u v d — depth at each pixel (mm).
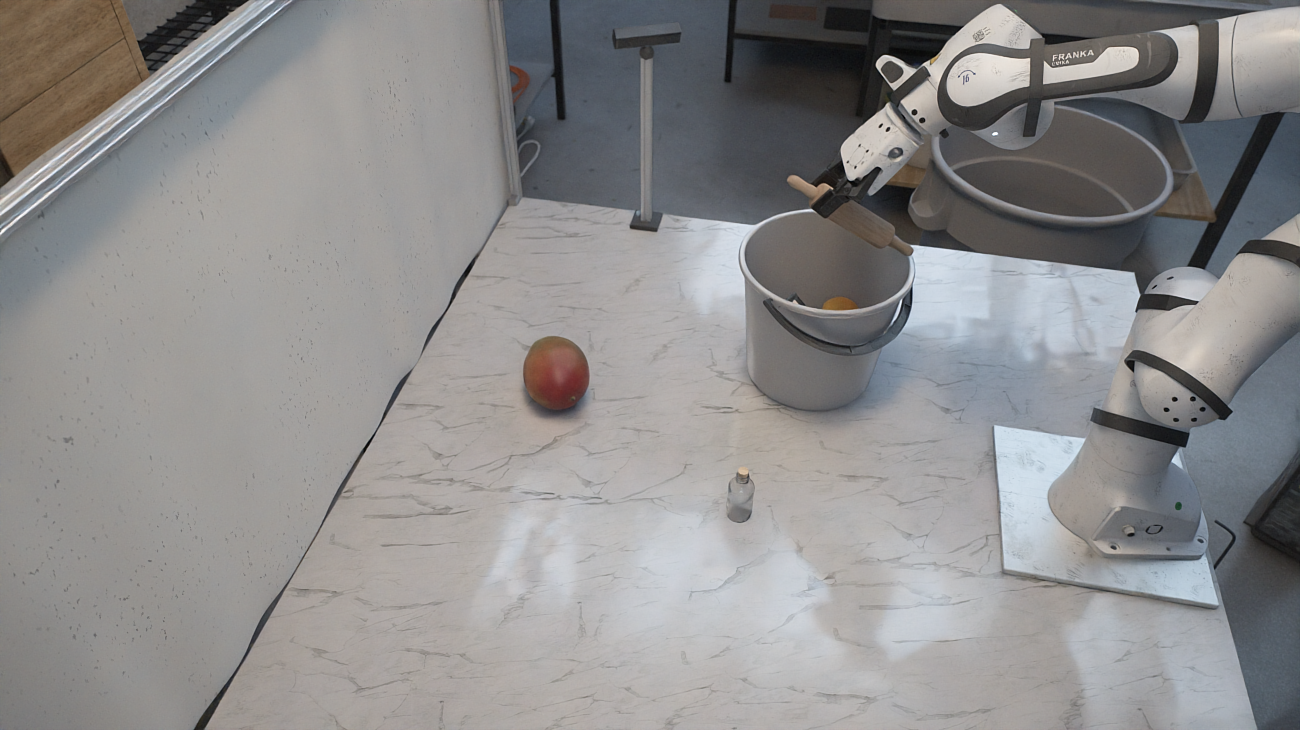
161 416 1012
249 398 1163
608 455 1501
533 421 1556
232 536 1182
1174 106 1030
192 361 1043
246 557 1221
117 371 933
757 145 3611
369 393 1498
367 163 1375
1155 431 1221
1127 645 1252
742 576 1333
